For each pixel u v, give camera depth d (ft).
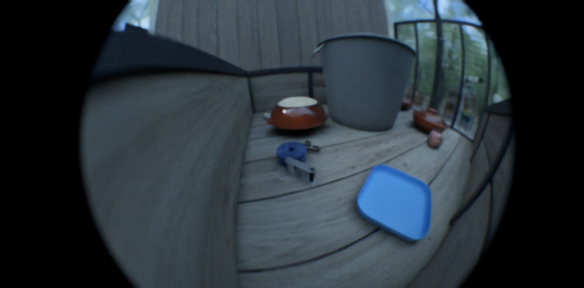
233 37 2.440
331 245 0.520
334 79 1.597
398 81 1.157
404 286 0.178
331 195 0.827
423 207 0.543
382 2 2.359
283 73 2.537
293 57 3.201
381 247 0.439
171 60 0.209
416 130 1.657
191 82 0.387
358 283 0.299
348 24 2.908
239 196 0.842
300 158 1.083
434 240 0.308
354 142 1.437
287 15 2.469
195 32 1.924
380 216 0.608
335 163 1.132
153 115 0.188
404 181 0.797
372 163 1.077
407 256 0.325
